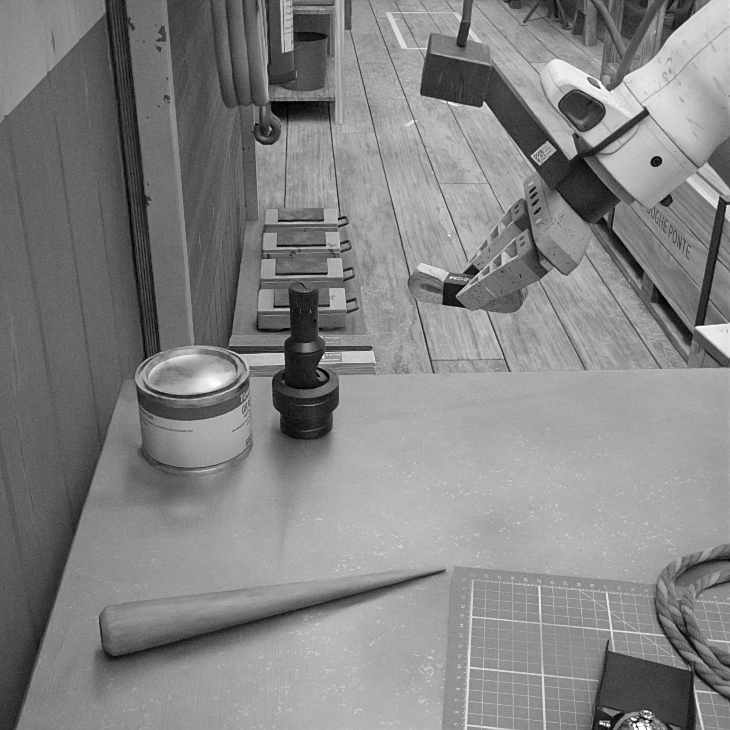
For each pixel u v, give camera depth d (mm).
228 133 2533
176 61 1517
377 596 754
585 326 3144
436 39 741
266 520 834
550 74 729
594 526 831
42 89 827
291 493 867
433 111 5410
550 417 981
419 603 748
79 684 676
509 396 1016
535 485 881
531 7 8357
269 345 2342
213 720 650
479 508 851
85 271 972
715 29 691
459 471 899
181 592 756
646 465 910
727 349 1130
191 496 862
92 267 1004
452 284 821
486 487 878
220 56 1479
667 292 3069
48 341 829
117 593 755
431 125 5166
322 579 749
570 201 761
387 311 3225
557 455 923
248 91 1516
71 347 908
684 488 879
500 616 733
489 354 2974
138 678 681
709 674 675
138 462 907
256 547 803
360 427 962
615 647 707
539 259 742
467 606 742
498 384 1037
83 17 988
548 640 712
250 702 663
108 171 1096
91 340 993
